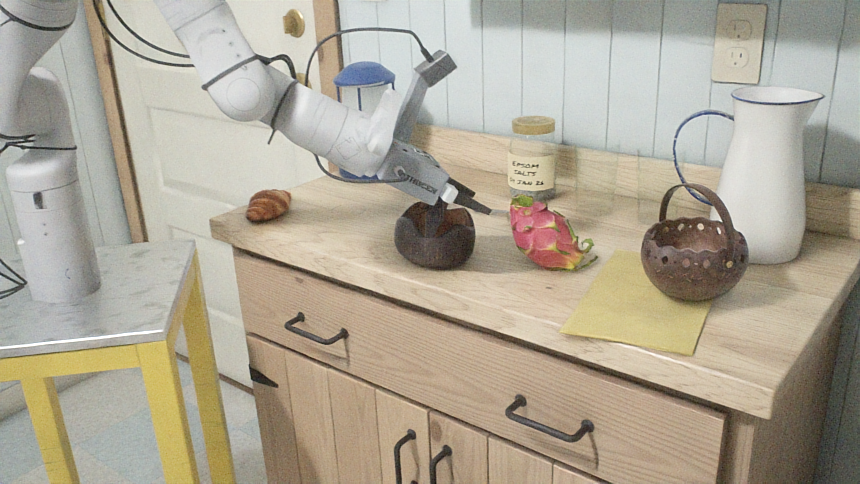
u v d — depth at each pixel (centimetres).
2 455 211.4
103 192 237.9
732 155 104.8
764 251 104.5
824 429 126.7
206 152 209.5
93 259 117.1
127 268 125.4
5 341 104.5
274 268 126.4
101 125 232.9
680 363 84.3
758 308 94.5
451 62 94.2
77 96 225.3
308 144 93.6
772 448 94.7
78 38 222.1
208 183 213.7
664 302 96.4
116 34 217.2
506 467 107.3
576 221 123.5
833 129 111.2
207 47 86.5
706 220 99.3
